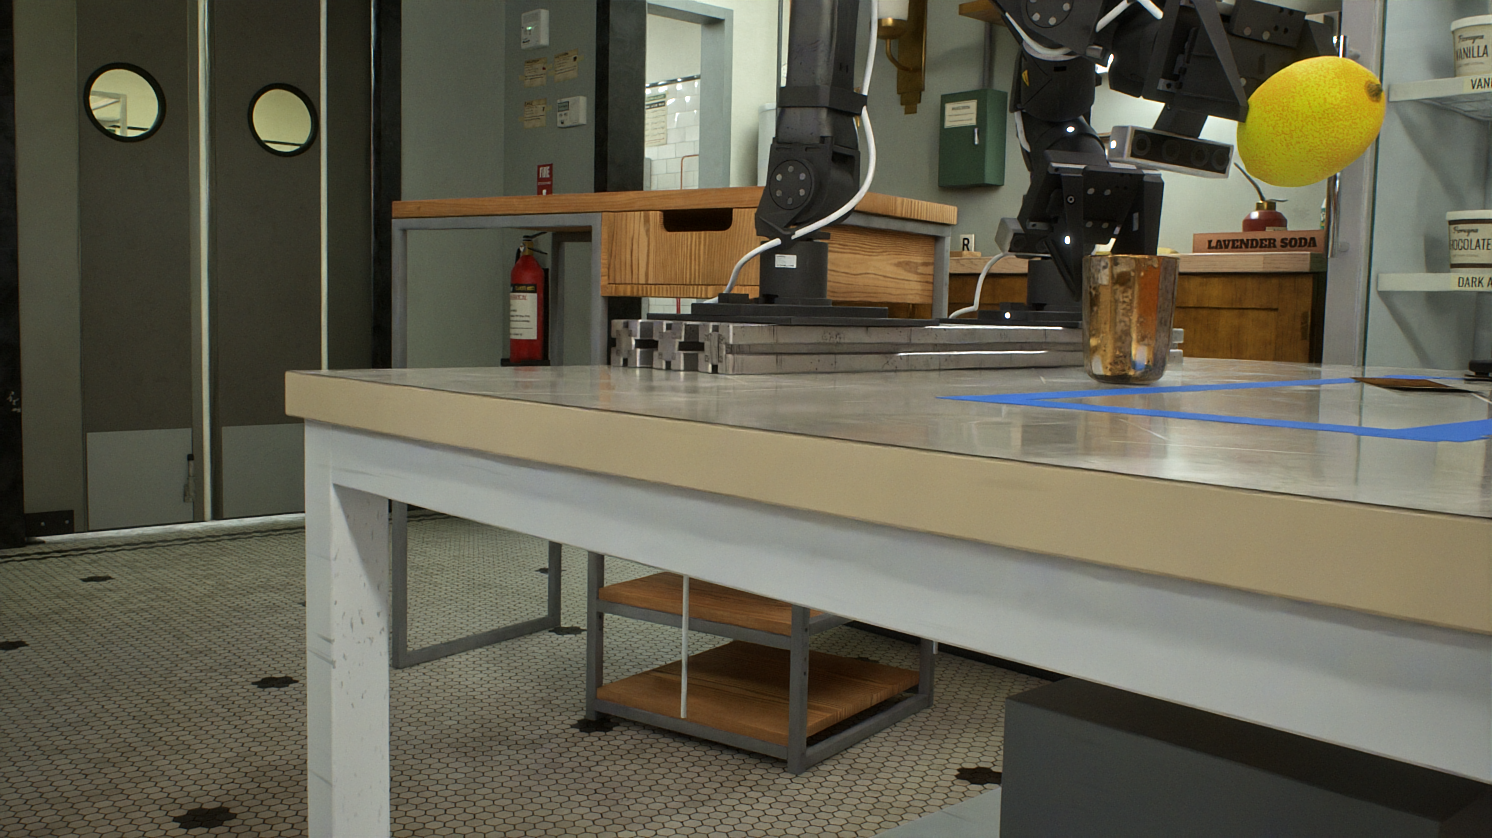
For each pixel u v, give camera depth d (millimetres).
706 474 605
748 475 584
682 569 637
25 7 3911
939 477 503
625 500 669
